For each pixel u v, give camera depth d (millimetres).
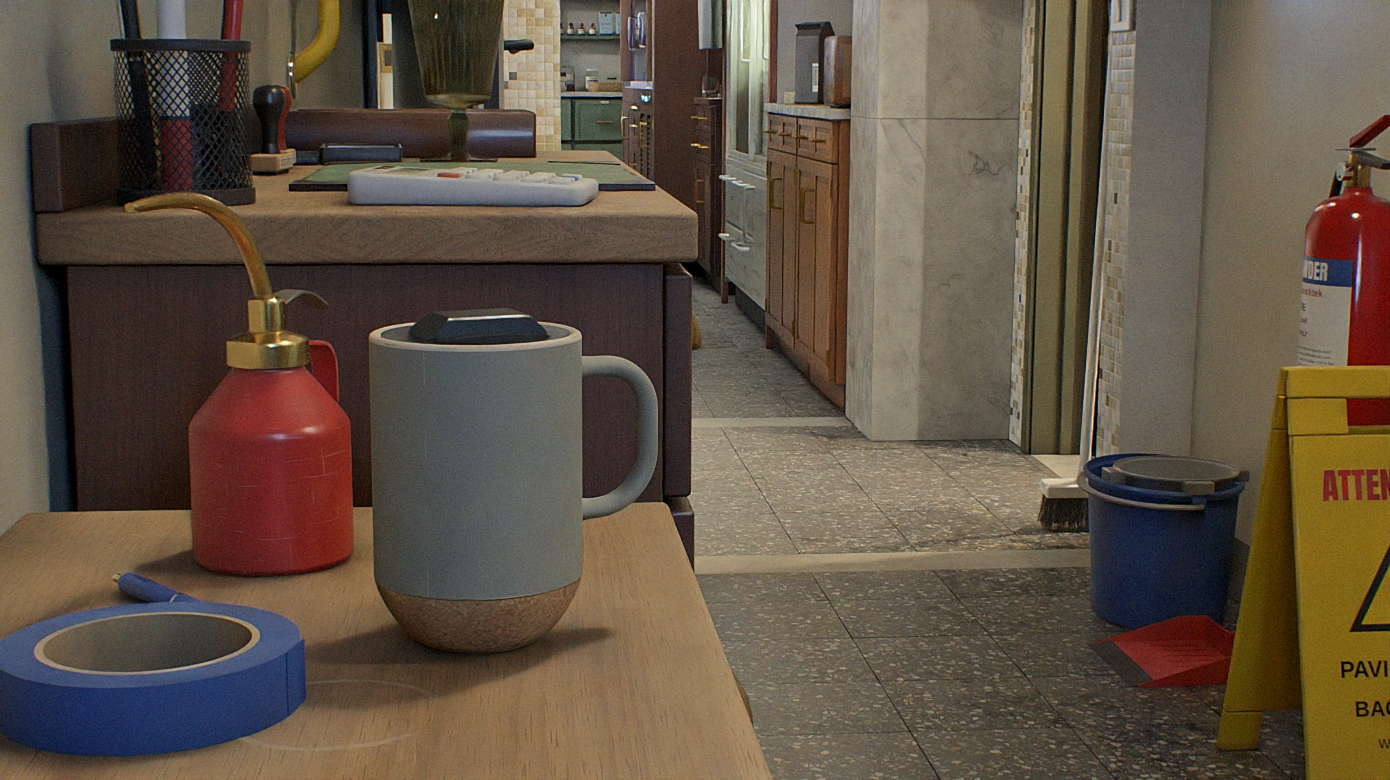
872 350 5237
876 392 5256
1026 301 5060
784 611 3576
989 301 5245
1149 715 2997
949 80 5136
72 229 1086
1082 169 4981
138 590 863
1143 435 3885
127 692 669
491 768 662
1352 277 2845
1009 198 5204
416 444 764
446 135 1871
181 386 1116
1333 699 2529
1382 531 2558
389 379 769
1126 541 3439
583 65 13982
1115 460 3705
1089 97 4952
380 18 3816
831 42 5577
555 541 783
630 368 823
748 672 3205
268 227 1096
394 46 3789
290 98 1617
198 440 915
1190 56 3768
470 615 773
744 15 8329
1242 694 2799
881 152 5150
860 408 5423
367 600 875
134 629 759
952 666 3244
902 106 5135
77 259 1089
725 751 680
